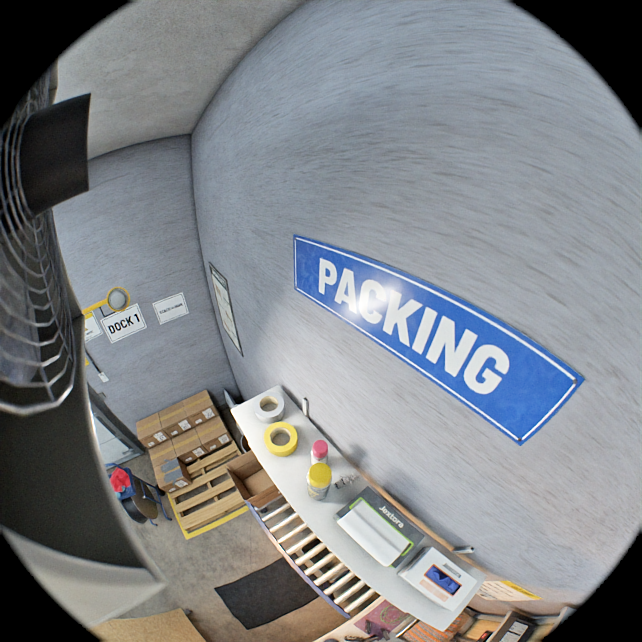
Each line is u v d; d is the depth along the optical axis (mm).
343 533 473
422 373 334
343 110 238
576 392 127
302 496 575
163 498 1515
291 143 360
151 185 1036
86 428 93
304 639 497
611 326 79
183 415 1912
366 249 339
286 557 842
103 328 1225
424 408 355
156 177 1028
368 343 420
